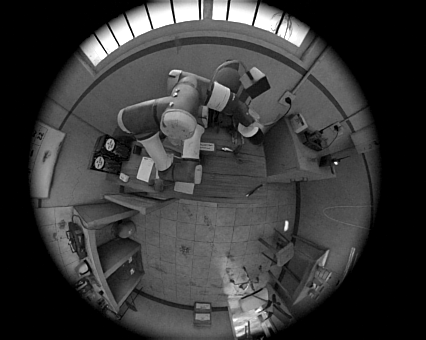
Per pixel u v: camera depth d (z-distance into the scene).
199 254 0.892
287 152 0.373
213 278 0.759
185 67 0.217
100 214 0.446
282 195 1.074
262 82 0.081
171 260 0.849
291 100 0.245
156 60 0.163
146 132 0.124
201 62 0.196
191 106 0.100
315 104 0.181
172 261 0.845
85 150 0.425
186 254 0.889
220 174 0.400
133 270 0.590
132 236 0.916
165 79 0.266
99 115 0.360
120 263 0.418
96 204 0.560
